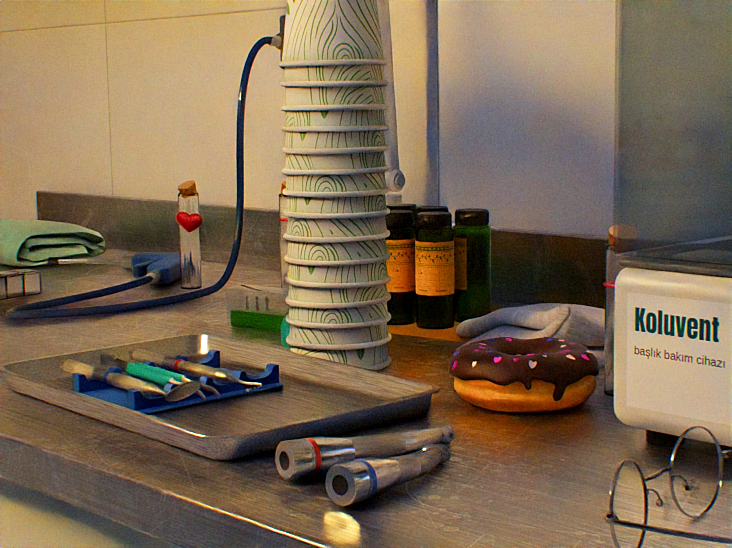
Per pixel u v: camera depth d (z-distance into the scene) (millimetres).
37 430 823
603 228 1221
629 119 1188
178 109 1668
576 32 1219
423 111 1367
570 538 611
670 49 1150
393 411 822
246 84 1567
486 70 1301
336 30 940
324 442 712
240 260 1578
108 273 1534
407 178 1394
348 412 789
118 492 729
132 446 782
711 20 1119
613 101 1198
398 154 1399
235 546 657
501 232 1283
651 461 733
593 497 671
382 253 981
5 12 1945
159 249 1695
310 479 710
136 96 1730
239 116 1582
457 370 859
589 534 616
